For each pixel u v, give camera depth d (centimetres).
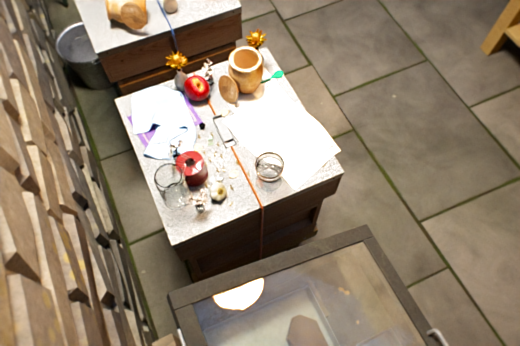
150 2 151.5
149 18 148.1
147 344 162.0
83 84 243.8
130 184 215.6
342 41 258.3
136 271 196.4
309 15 268.0
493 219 207.3
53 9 269.5
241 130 127.5
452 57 252.0
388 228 205.0
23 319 71.4
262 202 117.2
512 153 223.3
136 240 203.0
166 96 129.7
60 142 157.6
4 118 102.4
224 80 128.9
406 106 236.8
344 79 245.5
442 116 233.7
